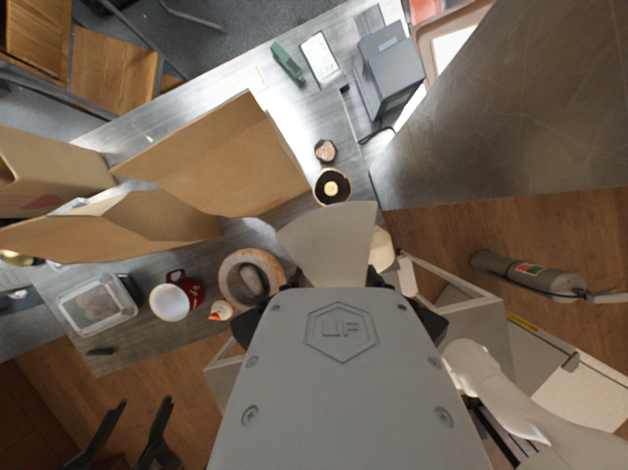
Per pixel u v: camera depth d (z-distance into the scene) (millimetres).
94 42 991
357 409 57
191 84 661
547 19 88
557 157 104
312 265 183
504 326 647
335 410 57
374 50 525
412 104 649
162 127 689
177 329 584
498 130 129
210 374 719
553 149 104
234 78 651
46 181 537
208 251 538
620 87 76
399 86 519
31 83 793
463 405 61
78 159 636
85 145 709
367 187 494
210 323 577
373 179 467
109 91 1029
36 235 263
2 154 481
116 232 289
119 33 1397
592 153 90
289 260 534
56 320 595
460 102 149
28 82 793
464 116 151
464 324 650
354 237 173
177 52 1406
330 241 178
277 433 53
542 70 96
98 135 701
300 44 625
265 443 51
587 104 86
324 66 630
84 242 295
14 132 517
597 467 323
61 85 720
